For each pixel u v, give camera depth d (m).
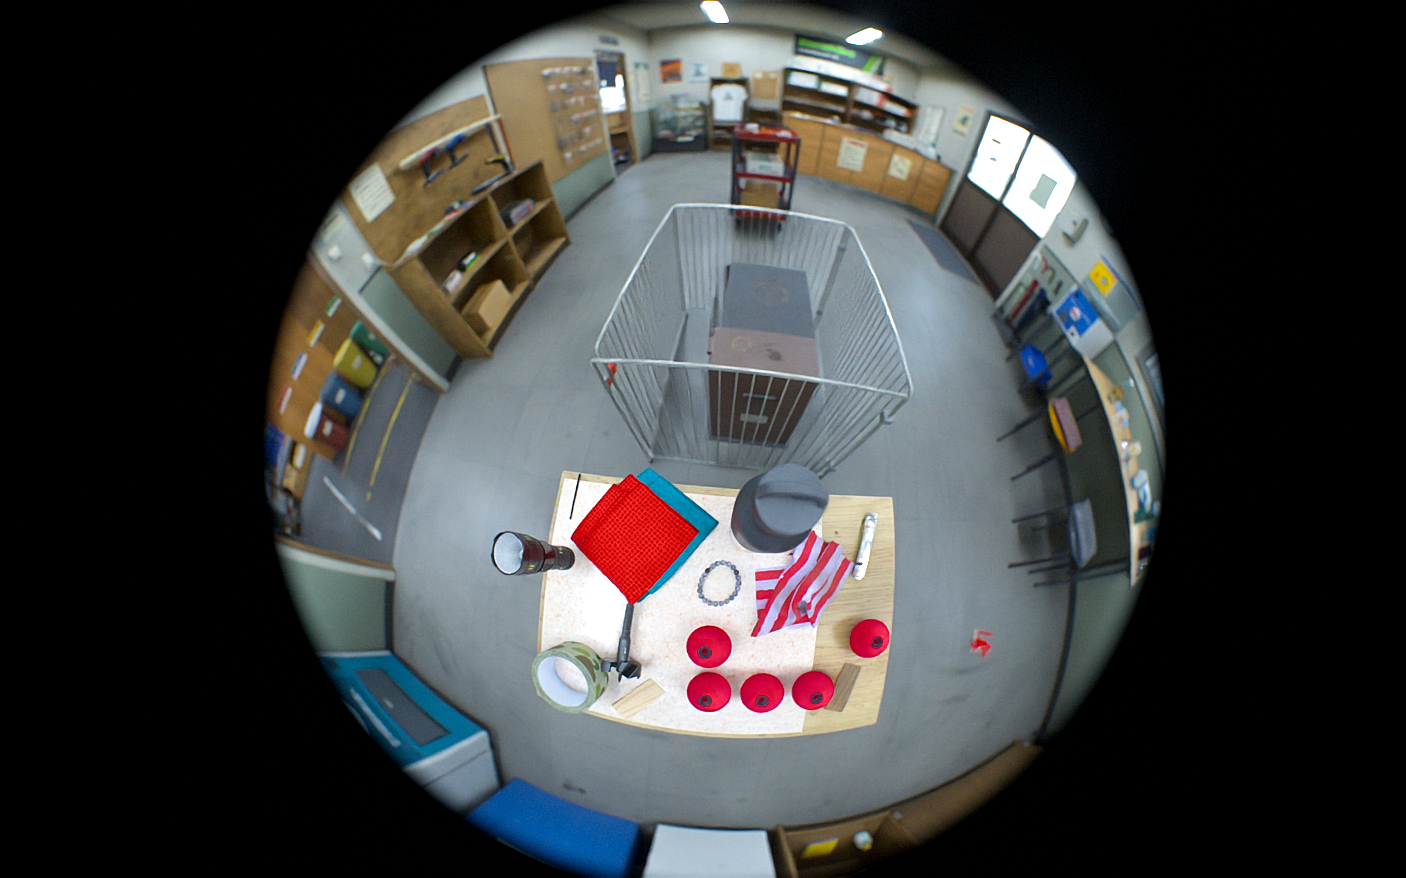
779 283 0.918
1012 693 0.572
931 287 1.698
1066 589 0.747
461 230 1.015
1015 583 0.853
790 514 0.187
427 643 0.744
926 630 0.840
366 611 0.565
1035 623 0.725
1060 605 0.716
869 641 0.288
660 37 1.152
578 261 1.752
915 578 0.936
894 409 0.572
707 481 1.113
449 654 0.748
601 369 1.328
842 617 0.351
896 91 1.468
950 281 1.784
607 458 1.150
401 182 0.401
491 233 1.136
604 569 0.362
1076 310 0.645
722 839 0.379
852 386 0.523
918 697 0.711
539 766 0.565
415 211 0.611
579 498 0.423
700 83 2.129
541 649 0.325
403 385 1.382
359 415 1.305
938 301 1.627
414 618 0.785
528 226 1.613
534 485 1.102
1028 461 1.117
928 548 0.981
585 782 0.562
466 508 1.048
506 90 0.529
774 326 0.829
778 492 0.171
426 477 1.101
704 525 0.399
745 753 0.677
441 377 1.258
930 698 0.697
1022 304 1.292
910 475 1.110
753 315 0.847
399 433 1.215
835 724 0.278
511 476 1.116
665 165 2.856
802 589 0.346
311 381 0.732
